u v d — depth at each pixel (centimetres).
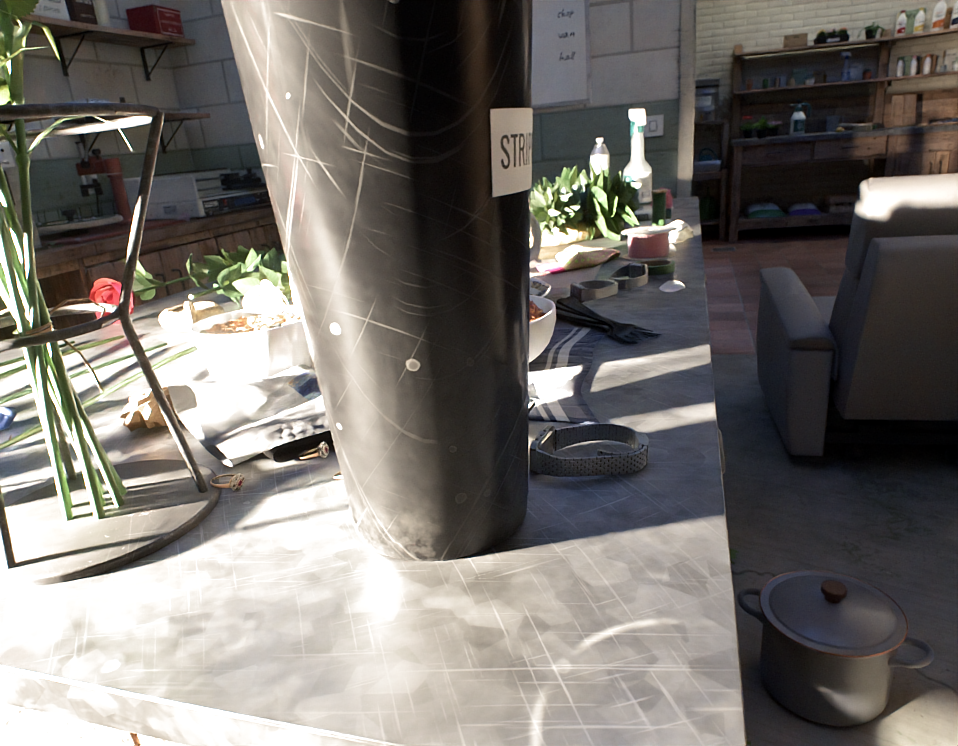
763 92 655.2
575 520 39.0
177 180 289.5
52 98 283.0
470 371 32.2
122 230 253.3
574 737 25.1
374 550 37.6
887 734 127.3
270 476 48.1
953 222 176.1
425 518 34.9
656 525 37.8
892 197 178.5
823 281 467.3
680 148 294.9
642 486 42.0
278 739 27.4
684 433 48.7
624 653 28.9
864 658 122.5
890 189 179.4
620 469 43.3
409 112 27.1
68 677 30.4
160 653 31.5
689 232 125.7
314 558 37.7
